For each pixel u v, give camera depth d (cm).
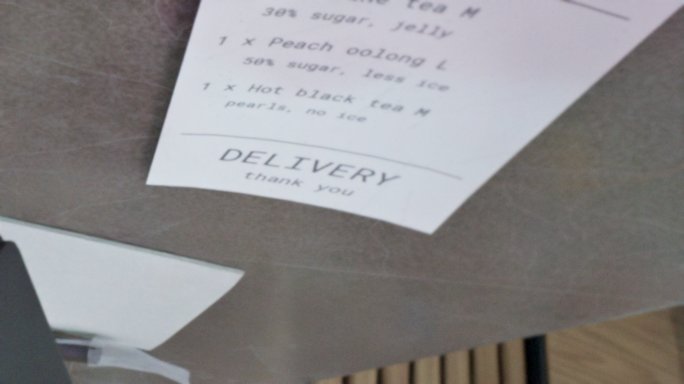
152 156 18.2
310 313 24.8
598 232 18.2
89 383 35.5
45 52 15.5
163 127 16.5
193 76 14.9
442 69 14.1
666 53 13.1
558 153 15.8
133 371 33.0
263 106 15.7
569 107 14.6
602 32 12.4
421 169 16.7
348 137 16.3
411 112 15.3
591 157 15.8
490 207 17.9
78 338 30.3
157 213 20.6
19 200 21.1
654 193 16.5
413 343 25.7
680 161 15.5
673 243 18.1
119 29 14.6
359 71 14.5
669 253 18.5
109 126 17.4
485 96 14.4
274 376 30.7
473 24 13.0
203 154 17.5
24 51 15.6
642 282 19.9
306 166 17.5
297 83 15.0
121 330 28.3
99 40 14.9
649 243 18.2
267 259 21.9
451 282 21.5
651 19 11.9
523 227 18.5
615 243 18.5
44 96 16.8
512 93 14.1
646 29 12.1
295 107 15.7
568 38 12.7
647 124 14.7
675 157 15.4
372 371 91.4
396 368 93.1
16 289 9.2
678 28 12.6
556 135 15.3
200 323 27.0
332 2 13.1
